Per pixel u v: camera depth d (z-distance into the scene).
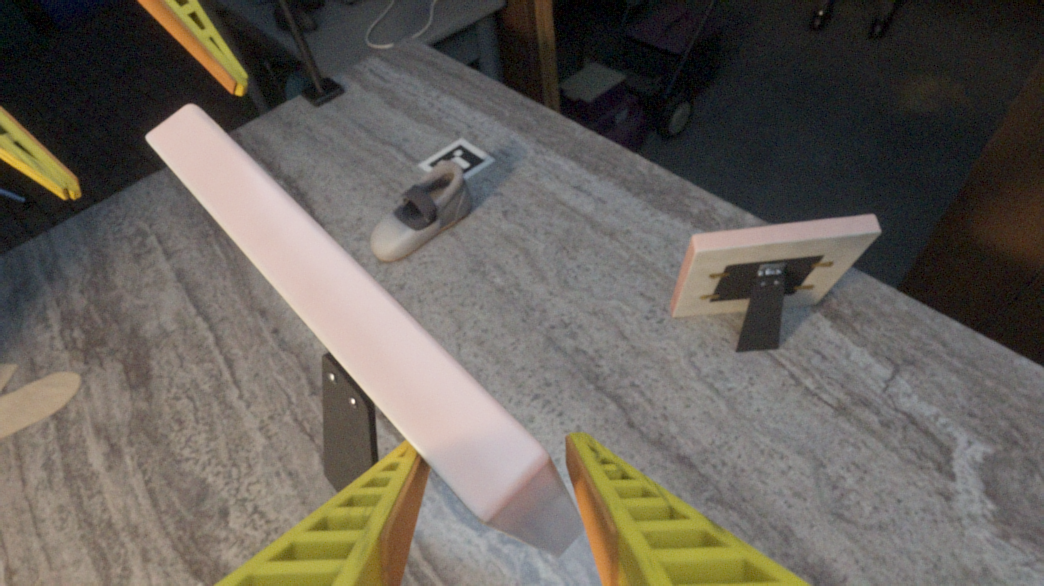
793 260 0.505
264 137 0.963
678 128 2.143
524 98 0.918
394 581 0.083
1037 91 0.656
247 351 0.678
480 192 0.792
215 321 0.717
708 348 0.588
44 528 0.575
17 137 0.151
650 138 2.189
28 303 0.792
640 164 0.778
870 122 2.060
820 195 1.879
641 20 2.743
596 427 0.553
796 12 2.582
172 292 0.761
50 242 0.871
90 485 0.598
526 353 0.618
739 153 2.063
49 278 0.818
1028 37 2.225
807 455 0.507
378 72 1.040
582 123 1.984
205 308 0.733
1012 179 0.724
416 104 0.954
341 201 0.826
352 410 0.185
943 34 2.318
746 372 0.565
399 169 0.852
